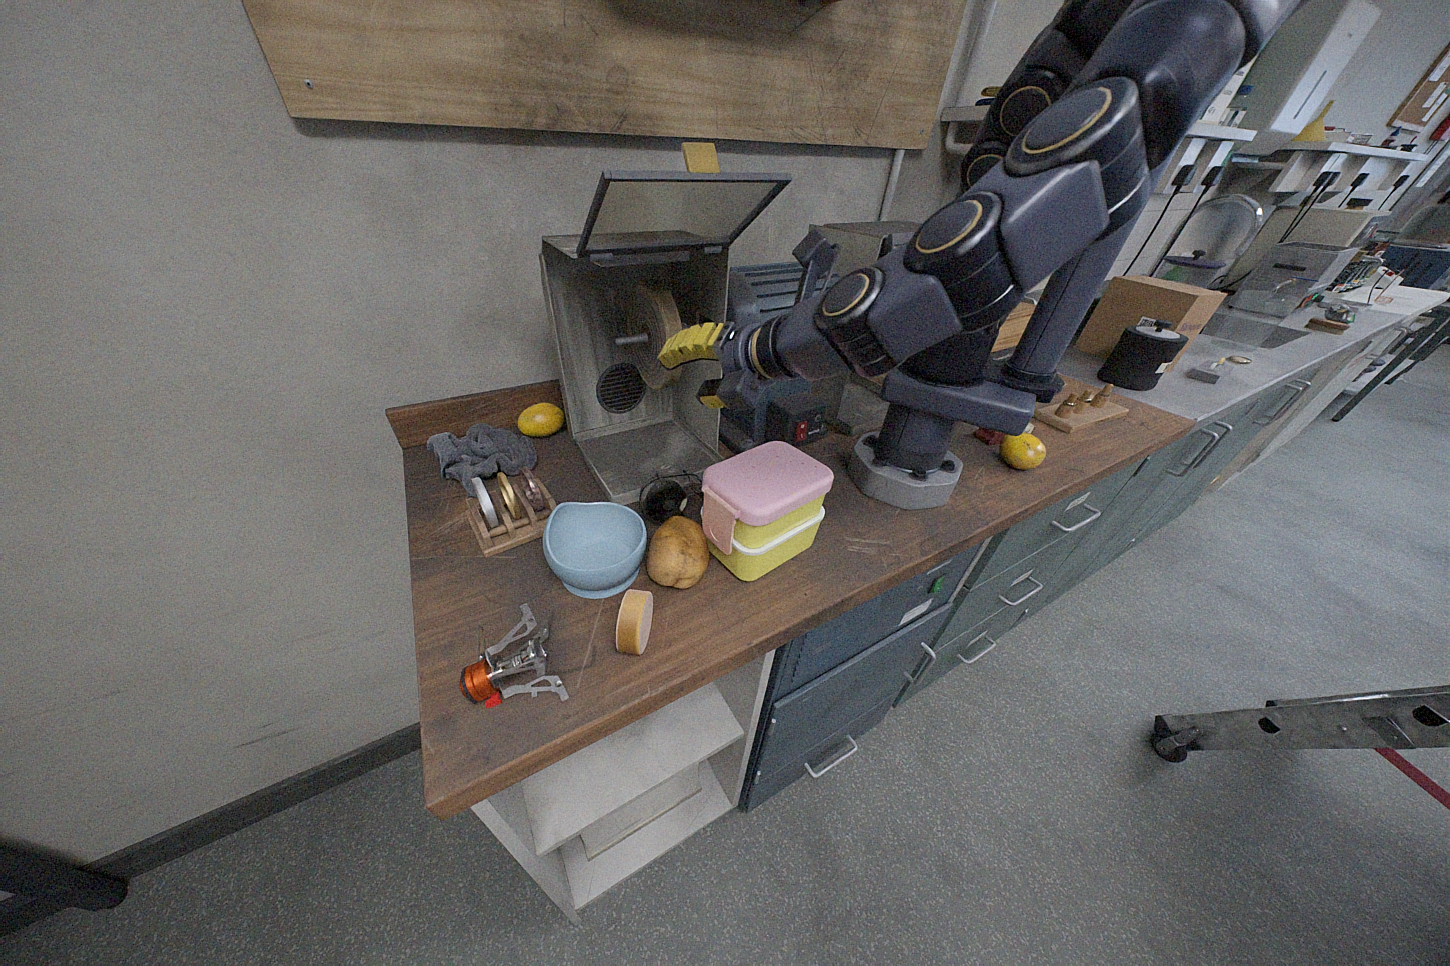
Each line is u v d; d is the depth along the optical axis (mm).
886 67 787
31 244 472
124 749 829
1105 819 1131
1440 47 1925
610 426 795
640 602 434
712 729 803
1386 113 2042
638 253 494
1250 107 1346
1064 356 1215
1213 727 1161
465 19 518
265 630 832
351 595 878
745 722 780
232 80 476
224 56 466
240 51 469
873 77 786
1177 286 1074
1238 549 1953
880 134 853
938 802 1149
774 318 309
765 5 650
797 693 755
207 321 568
